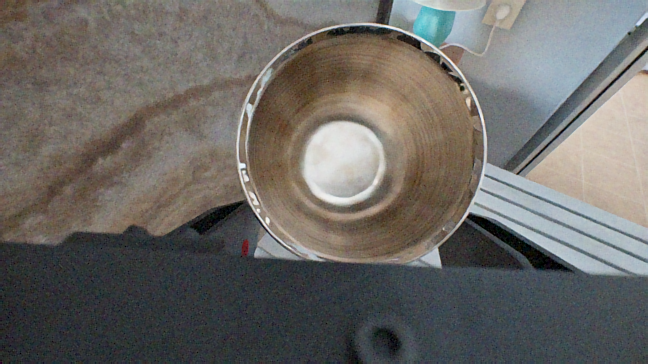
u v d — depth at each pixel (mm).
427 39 764
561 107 1070
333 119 131
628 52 773
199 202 265
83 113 145
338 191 131
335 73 105
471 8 648
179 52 178
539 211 489
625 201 1517
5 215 133
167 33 165
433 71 75
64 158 146
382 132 129
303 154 131
